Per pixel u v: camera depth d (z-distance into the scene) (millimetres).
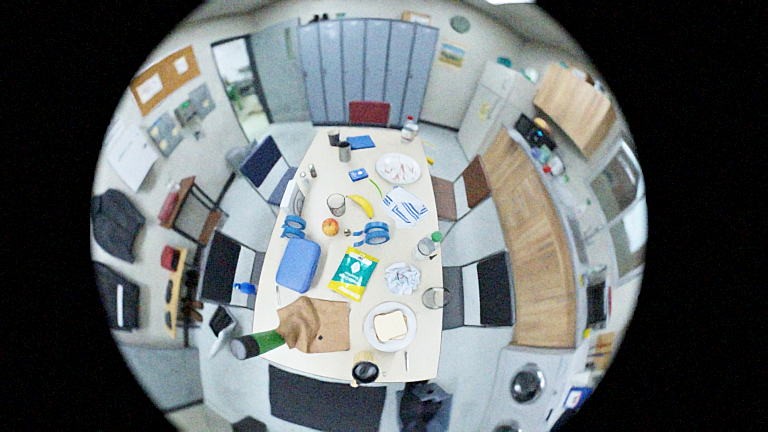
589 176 441
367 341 501
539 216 948
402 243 684
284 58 1302
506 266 559
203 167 1185
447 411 554
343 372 435
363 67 1430
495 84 1046
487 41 745
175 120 515
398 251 667
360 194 792
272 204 1100
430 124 2541
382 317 516
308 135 2248
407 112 2030
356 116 1307
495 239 1532
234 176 1822
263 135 2330
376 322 507
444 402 646
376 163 870
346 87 1723
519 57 672
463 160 2133
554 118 596
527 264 1055
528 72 602
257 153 868
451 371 921
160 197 615
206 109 872
